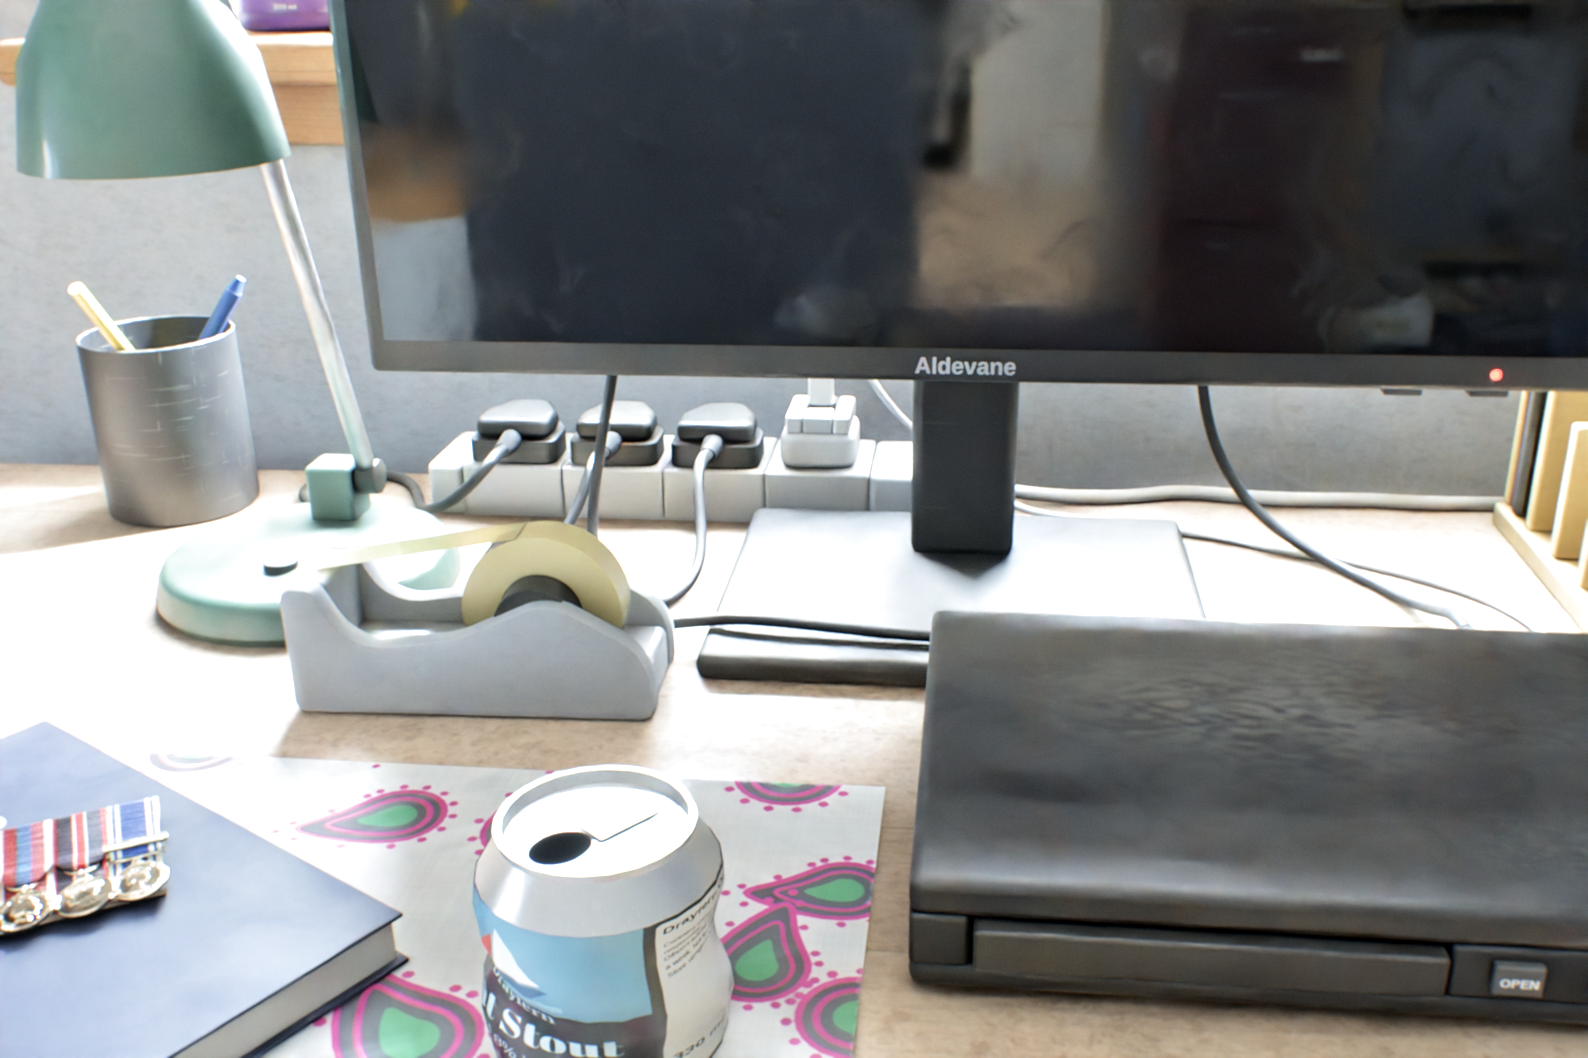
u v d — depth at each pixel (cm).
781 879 50.9
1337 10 59.1
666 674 65.3
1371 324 63.4
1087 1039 43.6
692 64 62.7
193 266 99.0
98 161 56.9
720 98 63.1
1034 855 44.9
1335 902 42.6
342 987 45.5
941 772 49.3
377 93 64.7
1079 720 52.4
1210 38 60.0
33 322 101.8
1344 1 59.0
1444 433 93.5
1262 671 55.6
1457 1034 43.6
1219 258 63.2
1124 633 58.7
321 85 92.4
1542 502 74.9
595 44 62.9
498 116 64.5
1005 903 43.8
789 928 48.5
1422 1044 43.2
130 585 75.2
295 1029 44.1
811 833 53.5
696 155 64.1
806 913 49.2
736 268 65.7
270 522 76.9
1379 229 62.0
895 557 73.8
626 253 66.0
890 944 47.8
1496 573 73.9
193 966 44.2
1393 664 55.9
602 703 61.1
